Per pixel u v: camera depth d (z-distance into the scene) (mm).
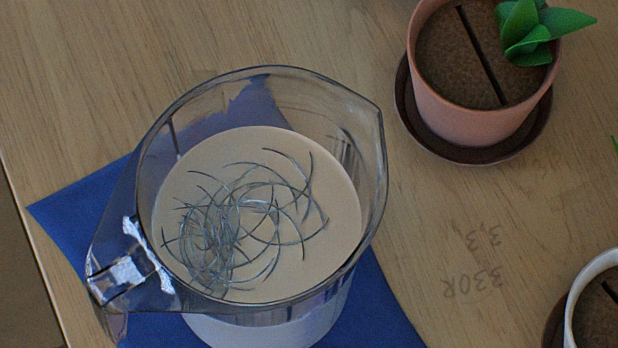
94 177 1435
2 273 2305
